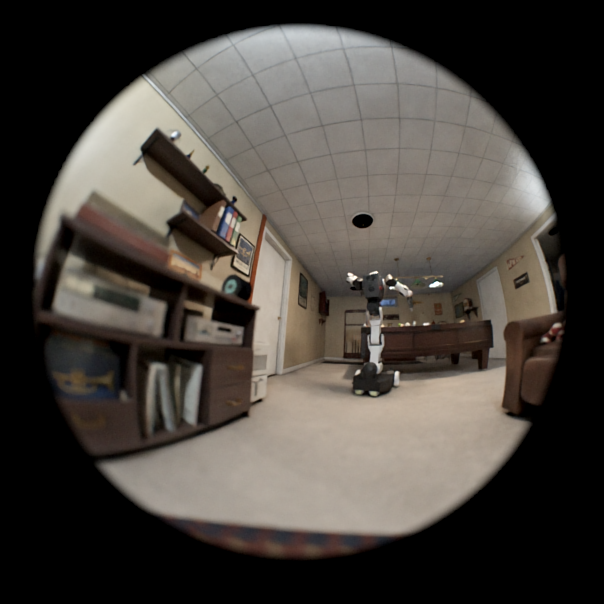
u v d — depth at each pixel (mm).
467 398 868
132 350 387
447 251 2465
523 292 1363
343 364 4210
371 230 2361
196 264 1205
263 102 795
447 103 453
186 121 814
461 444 378
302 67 506
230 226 1252
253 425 835
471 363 2267
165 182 850
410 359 4278
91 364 275
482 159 734
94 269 482
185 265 1087
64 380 148
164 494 165
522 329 425
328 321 5799
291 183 1685
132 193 635
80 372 221
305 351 3716
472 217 1516
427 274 3534
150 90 362
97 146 281
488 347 1514
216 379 729
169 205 925
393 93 581
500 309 2061
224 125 962
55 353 145
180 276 593
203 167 1159
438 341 1897
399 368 3127
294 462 516
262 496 294
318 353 4840
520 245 1332
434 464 336
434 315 4568
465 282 3575
